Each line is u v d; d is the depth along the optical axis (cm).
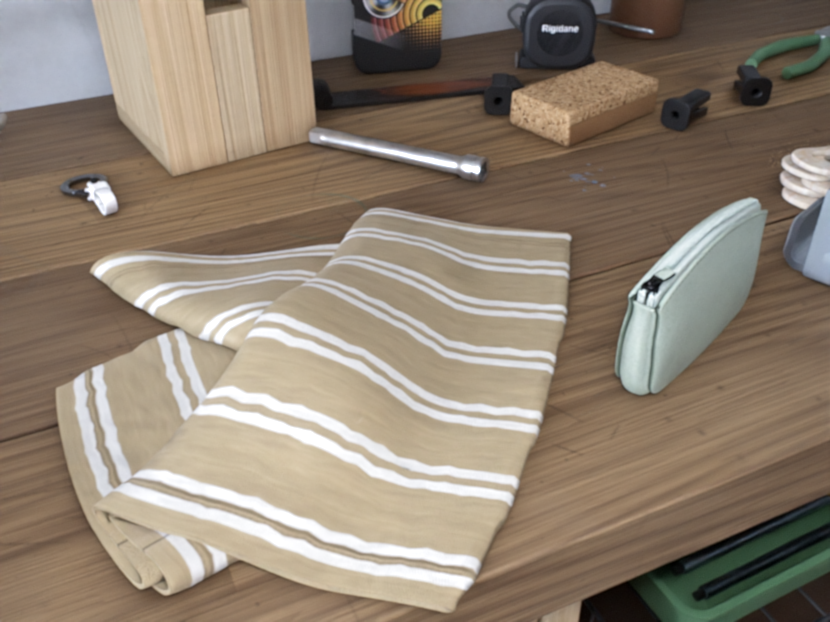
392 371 40.1
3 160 65.3
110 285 48.8
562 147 65.4
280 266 49.4
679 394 41.8
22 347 45.8
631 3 84.4
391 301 44.3
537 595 35.5
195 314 44.7
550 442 39.2
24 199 59.9
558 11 75.8
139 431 39.6
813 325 46.2
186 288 46.7
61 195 60.3
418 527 34.7
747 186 59.5
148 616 32.0
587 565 35.9
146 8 55.5
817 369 43.1
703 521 38.2
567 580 35.9
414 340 42.8
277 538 33.4
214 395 37.3
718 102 72.1
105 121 71.2
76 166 64.4
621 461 38.1
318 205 58.4
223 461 35.1
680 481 37.1
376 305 43.3
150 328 47.1
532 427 39.4
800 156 56.7
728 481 37.2
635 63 80.3
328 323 40.3
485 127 68.7
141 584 32.1
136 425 40.0
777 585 62.0
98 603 32.5
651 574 62.6
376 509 35.4
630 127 68.2
